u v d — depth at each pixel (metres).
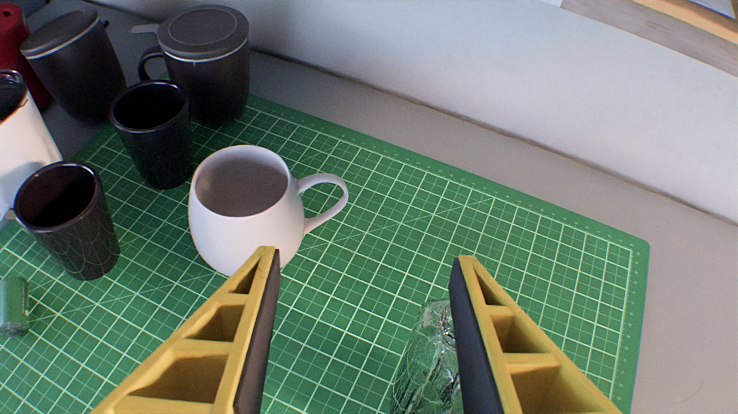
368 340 0.424
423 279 0.465
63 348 0.392
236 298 0.104
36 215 0.397
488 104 0.596
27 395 0.364
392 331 0.431
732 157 0.502
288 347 0.415
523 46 0.524
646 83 0.492
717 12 0.147
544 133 0.592
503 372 0.089
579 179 0.566
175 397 0.093
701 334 0.452
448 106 0.622
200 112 0.530
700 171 0.533
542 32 0.504
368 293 0.452
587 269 0.486
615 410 0.081
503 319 0.106
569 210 0.536
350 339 0.424
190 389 0.096
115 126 0.432
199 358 0.090
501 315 0.105
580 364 0.424
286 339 0.419
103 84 0.514
